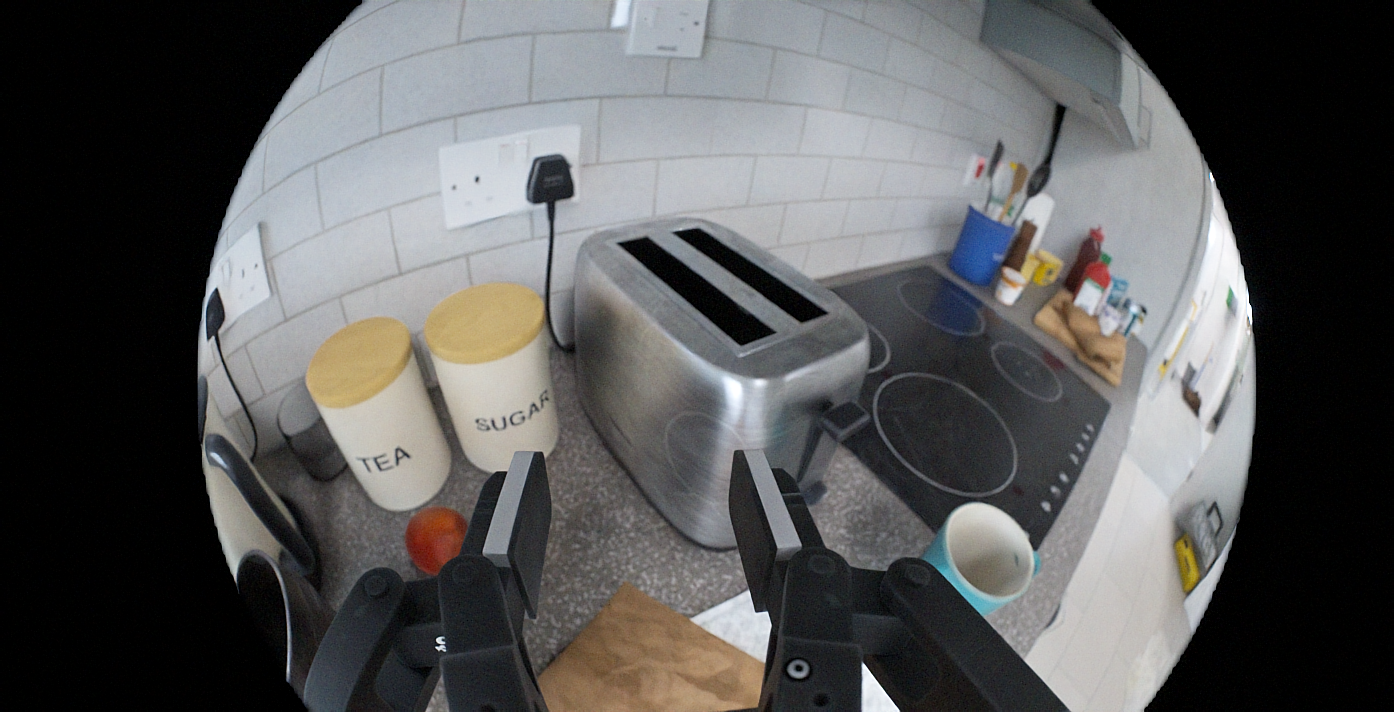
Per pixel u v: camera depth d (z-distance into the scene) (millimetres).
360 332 305
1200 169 515
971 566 340
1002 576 304
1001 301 885
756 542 96
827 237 750
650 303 313
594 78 374
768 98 505
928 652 67
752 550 99
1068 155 1016
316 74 165
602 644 304
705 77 441
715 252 418
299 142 208
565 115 385
